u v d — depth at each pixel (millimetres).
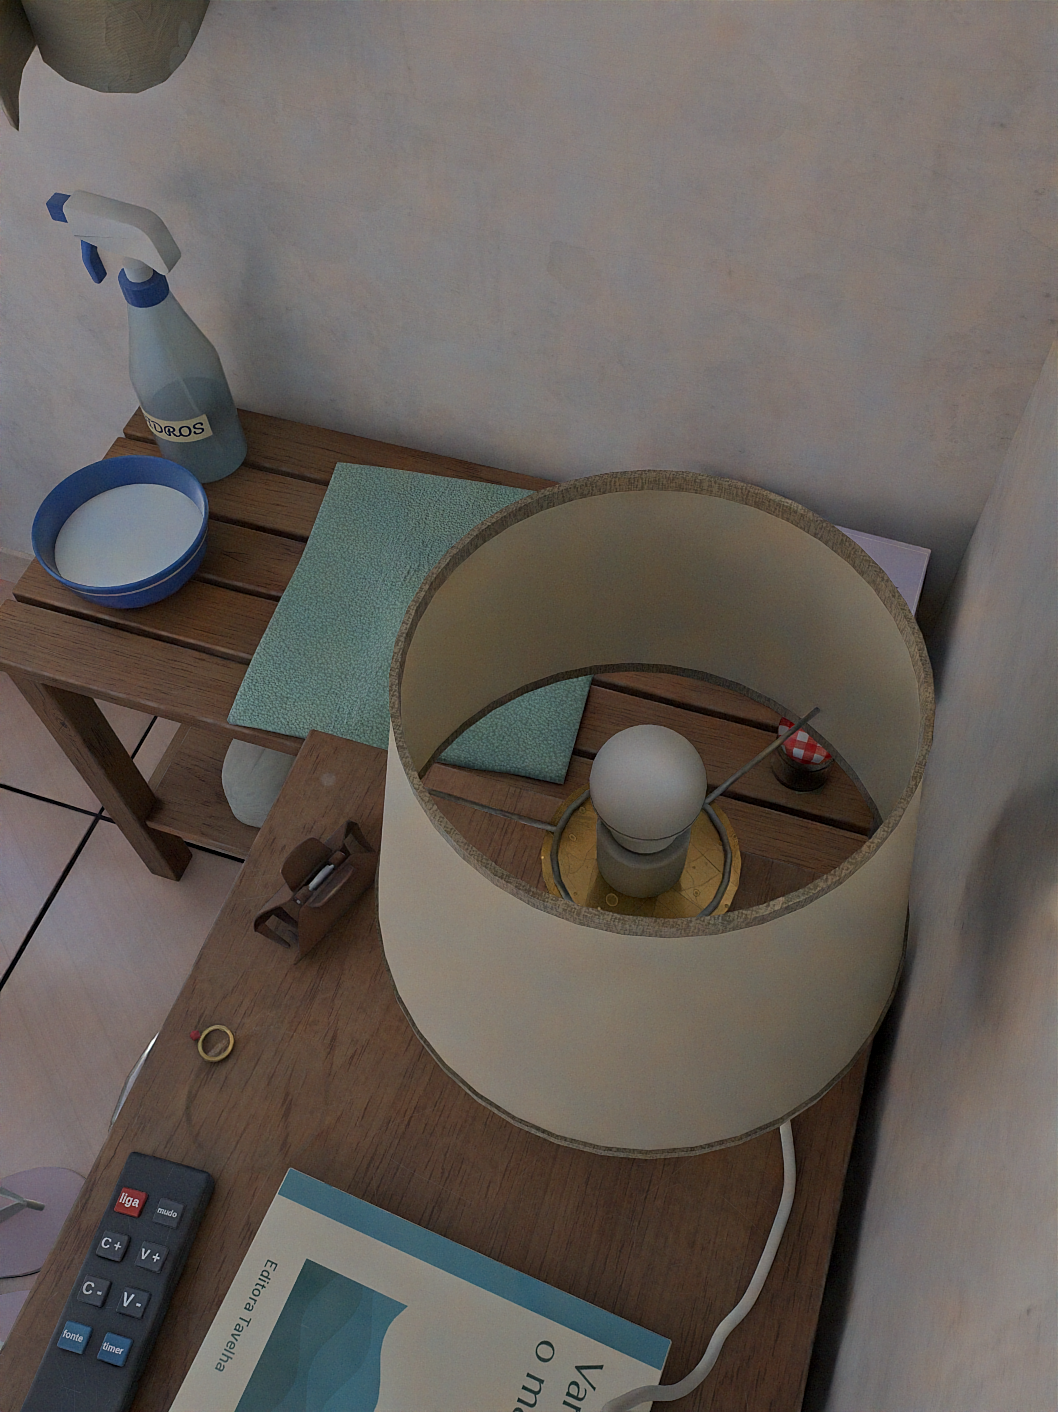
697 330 906
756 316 878
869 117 732
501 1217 632
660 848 490
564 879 525
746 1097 462
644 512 477
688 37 728
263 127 882
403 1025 687
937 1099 536
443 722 566
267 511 1062
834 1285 675
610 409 1002
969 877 601
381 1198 639
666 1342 583
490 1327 589
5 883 1377
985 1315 379
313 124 866
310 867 706
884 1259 557
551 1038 431
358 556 1026
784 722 868
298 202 929
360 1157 650
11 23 723
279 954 711
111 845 1399
